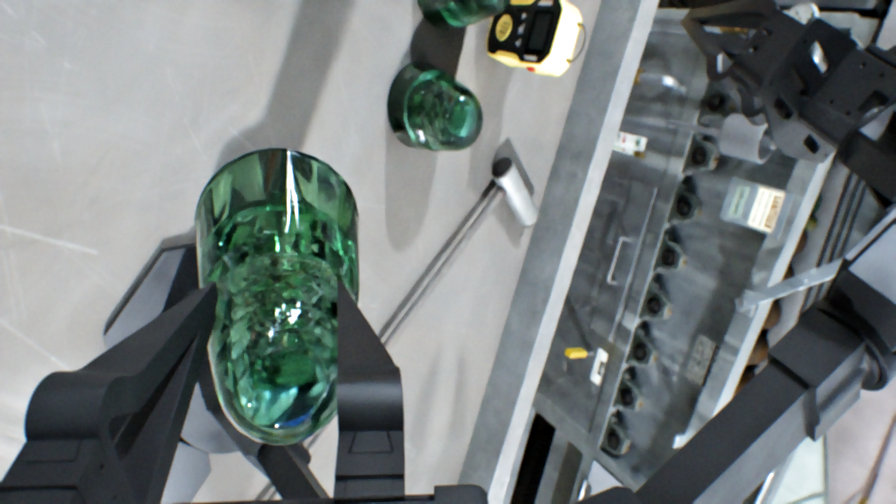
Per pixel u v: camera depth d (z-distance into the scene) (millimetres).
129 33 434
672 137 1470
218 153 500
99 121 439
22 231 430
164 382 187
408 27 577
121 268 480
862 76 321
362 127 579
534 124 728
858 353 253
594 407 1616
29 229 432
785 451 270
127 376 152
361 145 585
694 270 1446
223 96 489
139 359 164
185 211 498
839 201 1821
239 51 486
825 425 271
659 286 1525
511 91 687
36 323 454
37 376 466
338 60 542
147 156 467
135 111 452
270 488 645
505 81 677
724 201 1337
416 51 591
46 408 139
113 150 451
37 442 139
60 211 441
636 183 1547
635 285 1527
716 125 1424
